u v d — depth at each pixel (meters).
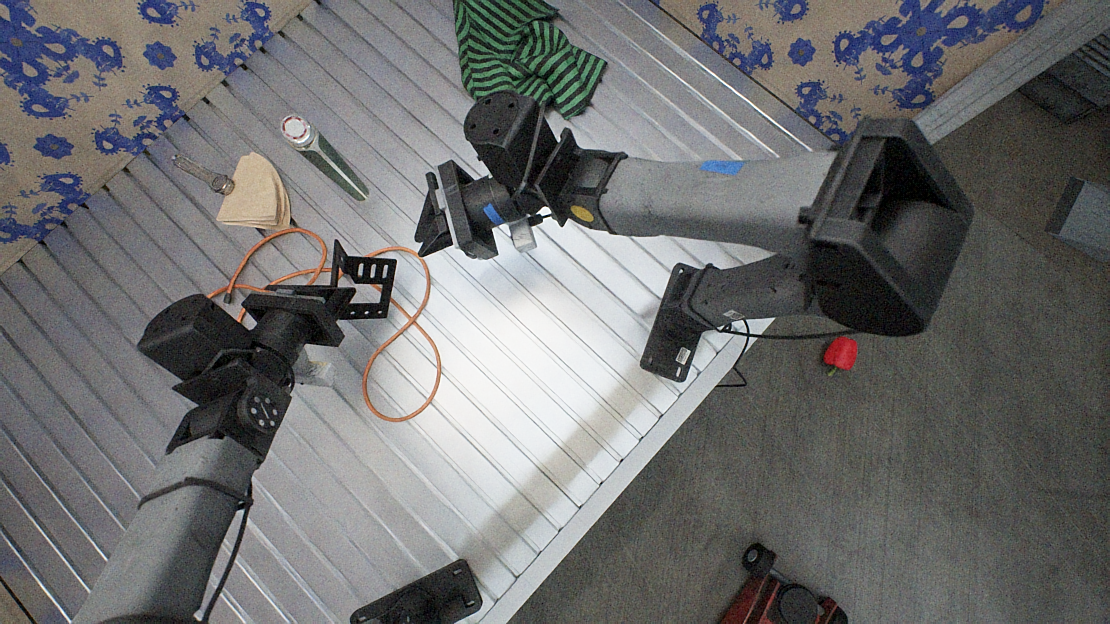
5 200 0.626
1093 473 1.285
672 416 0.632
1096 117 1.458
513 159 0.359
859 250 0.220
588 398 0.636
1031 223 1.406
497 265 0.683
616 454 0.634
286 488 0.626
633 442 0.625
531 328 0.654
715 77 0.714
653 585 1.266
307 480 0.627
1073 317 1.357
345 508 0.620
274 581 0.607
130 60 0.622
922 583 1.250
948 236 0.251
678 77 0.713
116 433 0.644
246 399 0.384
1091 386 1.323
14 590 0.613
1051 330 1.352
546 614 1.260
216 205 0.697
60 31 0.549
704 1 0.669
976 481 1.289
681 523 1.290
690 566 1.271
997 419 1.315
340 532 0.616
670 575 1.269
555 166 0.389
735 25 0.662
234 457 0.355
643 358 0.633
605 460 0.622
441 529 0.613
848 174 0.235
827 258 0.240
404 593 0.585
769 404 1.337
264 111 0.721
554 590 1.270
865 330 0.295
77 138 0.639
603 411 0.633
